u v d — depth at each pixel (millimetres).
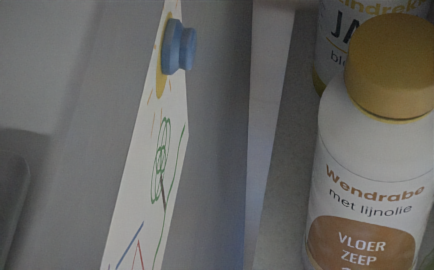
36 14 345
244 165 1069
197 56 598
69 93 328
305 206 893
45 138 319
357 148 689
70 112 326
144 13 421
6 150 316
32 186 309
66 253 343
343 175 713
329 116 703
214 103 717
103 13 350
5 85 329
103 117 371
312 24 1001
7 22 343
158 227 534
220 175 829
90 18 345
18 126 321
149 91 455
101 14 349
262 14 1027
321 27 890
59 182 321
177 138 559
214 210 819
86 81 339
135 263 479
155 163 497
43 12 345
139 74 428
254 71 1096
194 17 565
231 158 907
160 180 520
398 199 717
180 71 538
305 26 1000
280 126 938
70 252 348
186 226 654
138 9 408
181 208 618
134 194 452
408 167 688
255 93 1124
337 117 698
